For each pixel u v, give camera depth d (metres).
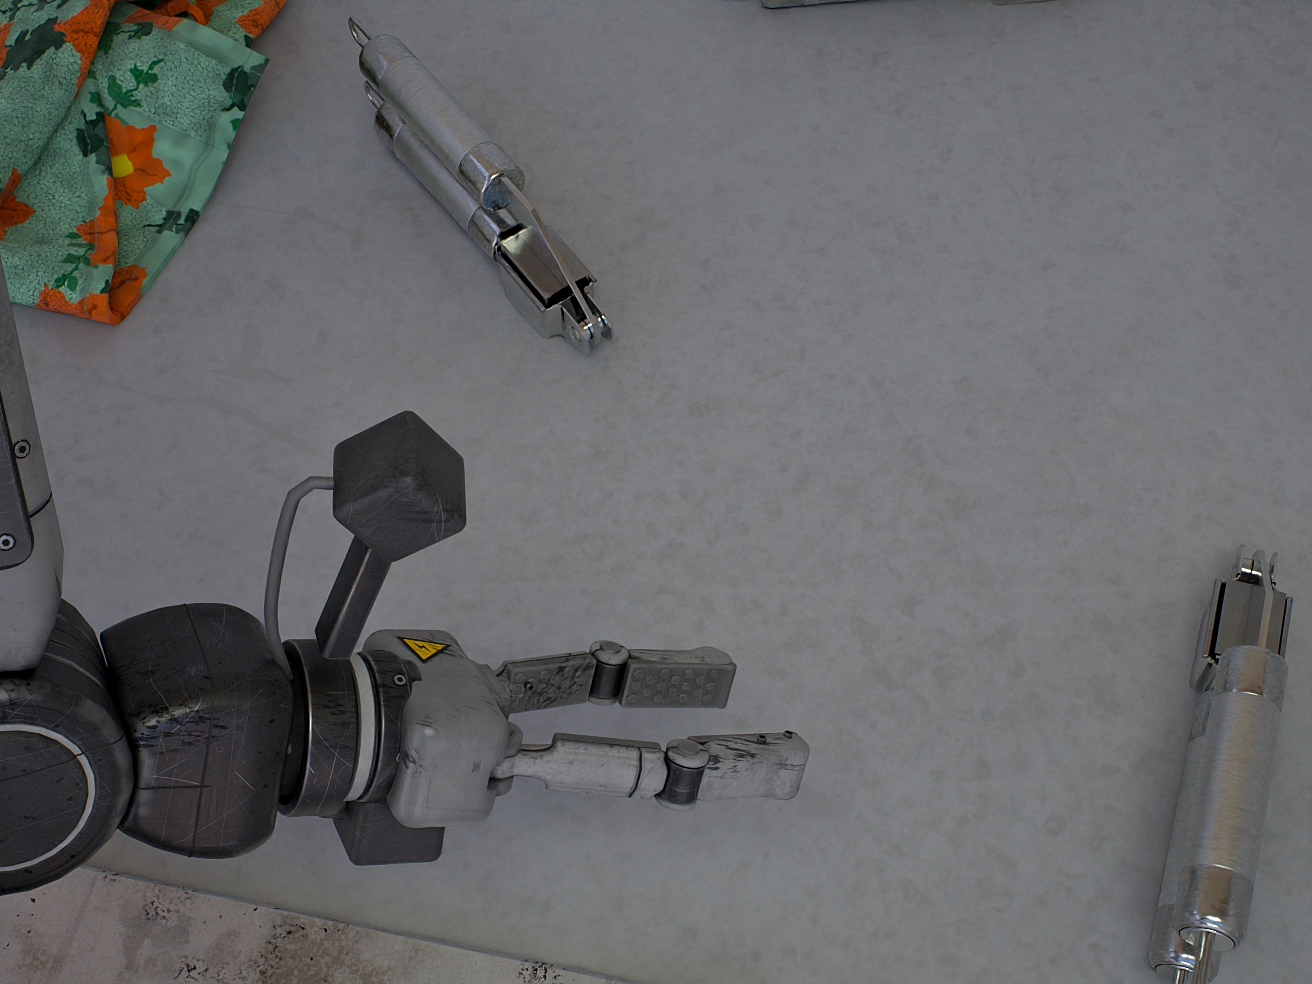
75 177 0.751
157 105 0.753
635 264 0.742
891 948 0.583
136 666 0.427
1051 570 0.656
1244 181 0.753
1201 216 0.744
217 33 0.749
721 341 0.719
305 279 0.745
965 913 0.588
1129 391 0.698
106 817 0.410
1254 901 0.586
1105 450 0.683
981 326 0.718
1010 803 0.608
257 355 0.725
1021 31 0.806
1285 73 0.785
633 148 0.778
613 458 0.691
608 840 0.607
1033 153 0.766
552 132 0.785
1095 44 0.800
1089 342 0.711
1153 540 0.661
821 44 0.807
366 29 0.746
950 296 0.726
